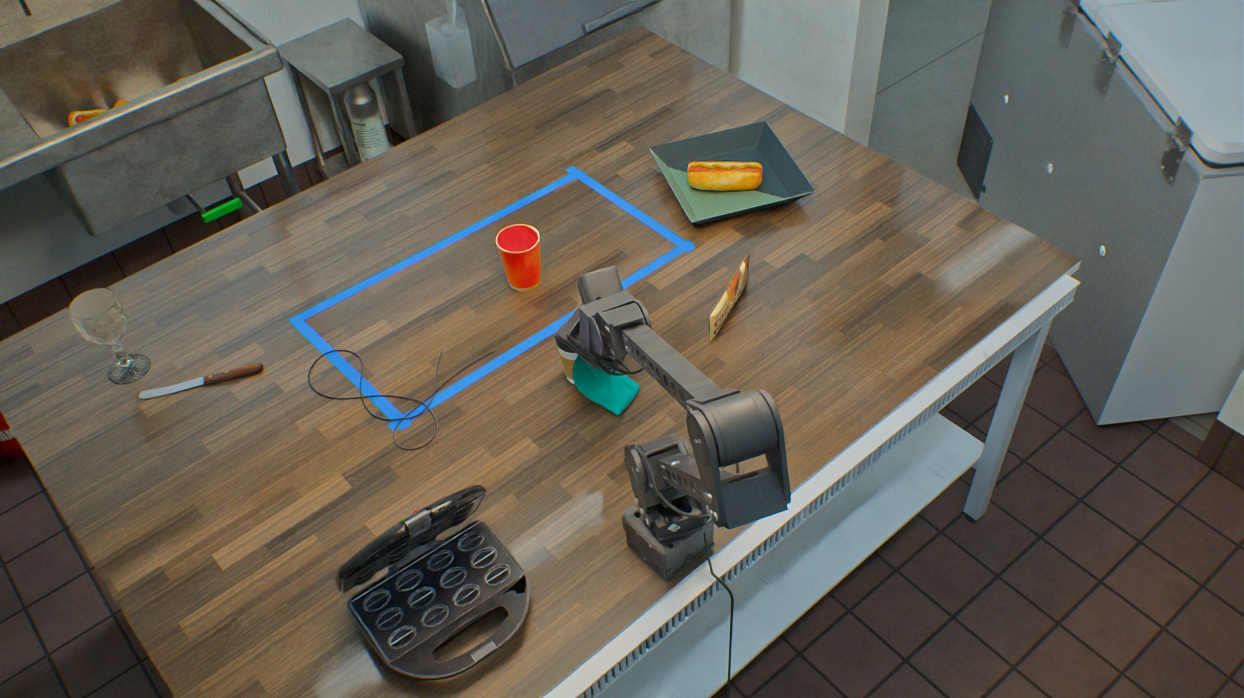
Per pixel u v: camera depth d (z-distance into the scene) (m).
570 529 1.585
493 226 2.086
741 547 1.553
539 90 2.411
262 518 1.629
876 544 2.224
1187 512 2.514
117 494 1.675
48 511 2.680
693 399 1.120
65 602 2.494
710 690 2.021
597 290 1.489
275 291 1.984
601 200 2.127
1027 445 2.672
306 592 1.535
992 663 2.279
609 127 2.299
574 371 1.701
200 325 1.930
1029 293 1.883
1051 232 2.804
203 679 1.450
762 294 1.915
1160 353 2.492
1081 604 2.364
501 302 1.935
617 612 1.487
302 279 2.004
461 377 1.810
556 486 1.641
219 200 3.282
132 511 1.651
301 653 1.469
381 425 1.745
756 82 3.204
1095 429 2.697
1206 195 2.143
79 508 1.659
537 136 2.289
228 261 2.050
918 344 1.811
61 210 2.973
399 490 1.652
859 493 2.315
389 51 3.048
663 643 2.092
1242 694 2.200
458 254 2.033
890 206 2.067
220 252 2.069
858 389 1.748
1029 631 2.325
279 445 1.727
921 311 1.866
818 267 1.958
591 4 2.724
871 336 1.830
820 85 2.995
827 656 2.307
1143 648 2.284
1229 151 2.064
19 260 2.972
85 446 1.746
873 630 2.344
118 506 1.659
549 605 1.500
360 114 3.111
